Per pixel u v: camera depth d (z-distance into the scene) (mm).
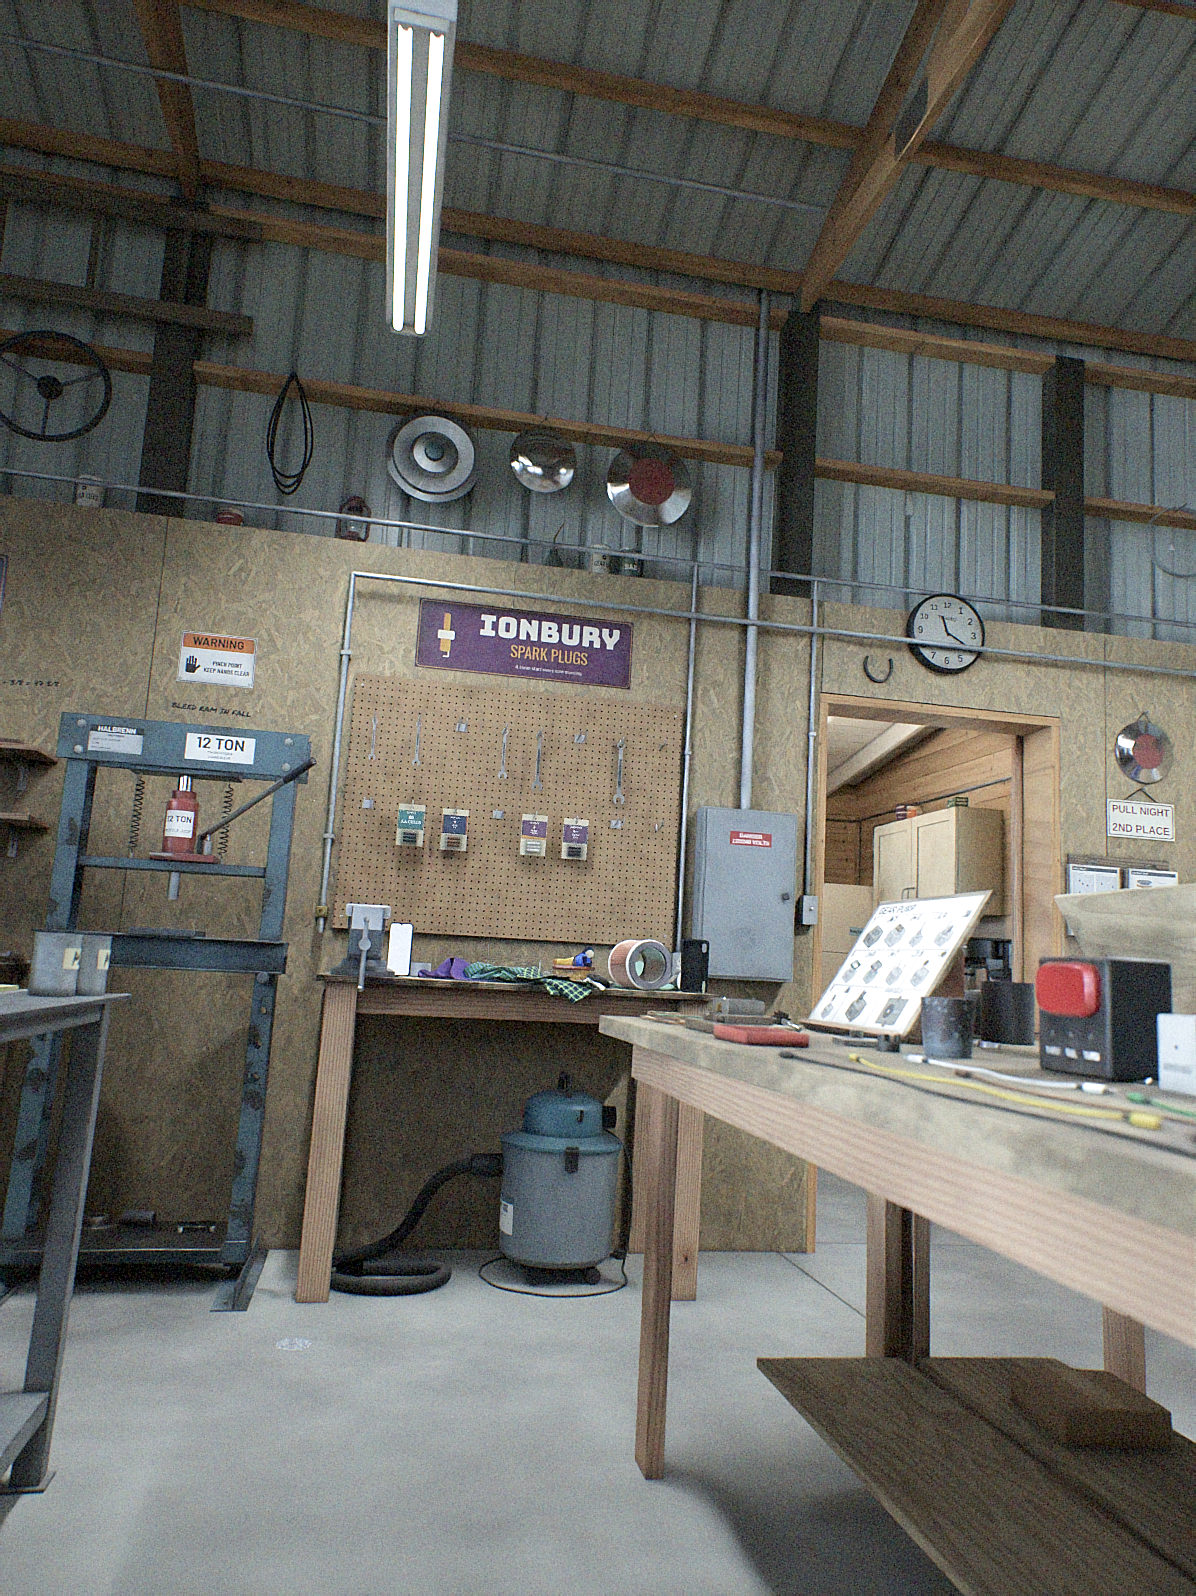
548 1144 3392
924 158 4116
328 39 3823
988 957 6093
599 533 4341
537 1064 3878
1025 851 4571
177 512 3932
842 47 3857
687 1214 3345
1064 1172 774
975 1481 1725
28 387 3983
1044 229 4479
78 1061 2103
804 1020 2310
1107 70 3965
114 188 4041
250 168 4214
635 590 4192
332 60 3880
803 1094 1240
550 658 4087
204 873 3417
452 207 4362
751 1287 3496
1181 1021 1237
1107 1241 831
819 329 4552
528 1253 3359
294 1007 3742
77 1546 1823
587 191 4304
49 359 4006
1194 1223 653
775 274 4593
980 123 4098
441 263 4299
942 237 4500
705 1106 1825
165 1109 3621
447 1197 3758
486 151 4162
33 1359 2024
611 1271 3583
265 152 4168
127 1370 2561
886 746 7411
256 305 4193
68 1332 2791
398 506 4194
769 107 4034
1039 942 4423
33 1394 2007
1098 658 4554
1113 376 4831
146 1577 1743
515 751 3992
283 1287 3233
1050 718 4472
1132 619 4590
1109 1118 930
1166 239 4533
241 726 3833
